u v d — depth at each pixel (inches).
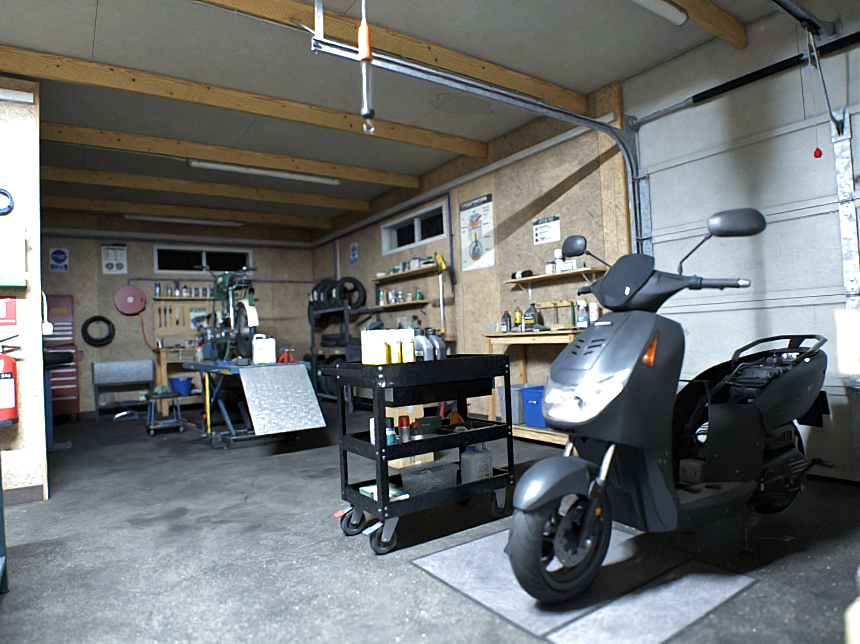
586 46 134.28
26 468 122.38
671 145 142.61
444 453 160.16
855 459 107.89
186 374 299.68
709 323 134.14
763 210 122.11
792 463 84.93
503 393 175.44
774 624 60.11
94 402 273.40
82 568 84.44
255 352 182.49
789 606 63.74
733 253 128.63
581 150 165.67
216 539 96.27
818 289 113.14
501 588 73.28
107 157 196.51
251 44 126.65
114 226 282.00
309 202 261.30
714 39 131.65
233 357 247.20
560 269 169.30
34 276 124.98
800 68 116.08
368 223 282.04
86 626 66.27
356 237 293.86
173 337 296.64
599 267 158.24
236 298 310.63
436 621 65.57
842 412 110.30
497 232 198.93
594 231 162.54
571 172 169.23
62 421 262.96
